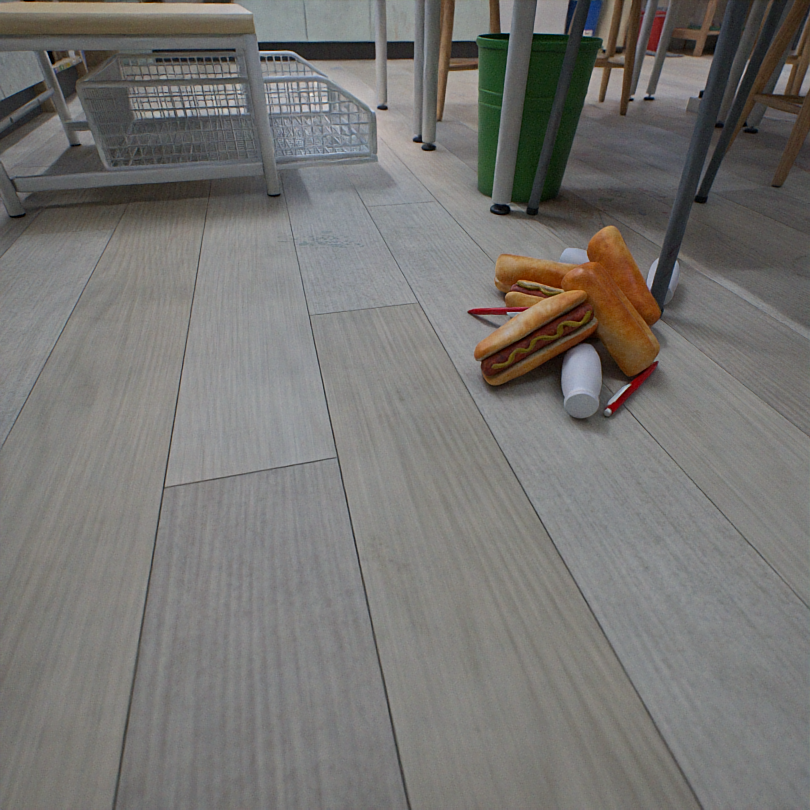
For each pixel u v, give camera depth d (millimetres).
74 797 289
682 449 518
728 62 565
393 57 3319
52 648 354
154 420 542
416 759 306
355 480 480
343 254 886
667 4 3991
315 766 303
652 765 306
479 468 494
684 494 472
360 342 667
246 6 2921
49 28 850
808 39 1967
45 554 413
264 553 417
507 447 517
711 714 328
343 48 3218
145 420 542
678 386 601
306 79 1046
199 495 463
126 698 330
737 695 337
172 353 641
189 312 722
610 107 2048
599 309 585
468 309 740
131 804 288
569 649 359
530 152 1039
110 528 433
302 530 435
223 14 908
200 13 897
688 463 503
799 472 495
